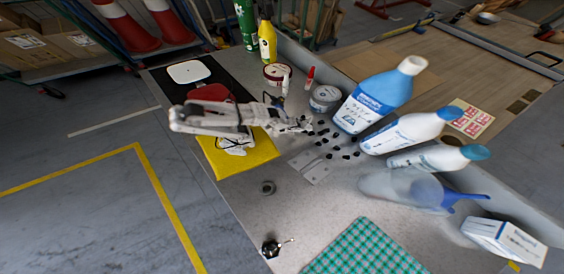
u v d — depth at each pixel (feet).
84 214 3.384
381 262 1.104
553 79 2.559
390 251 1.139
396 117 1.407
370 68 2.397
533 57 2.851
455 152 0.955
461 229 1.232
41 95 4.817
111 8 3.942
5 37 3.618
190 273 3.018
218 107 0.826
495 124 2.013
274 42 1.759
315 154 1.490
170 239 3.259
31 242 3.105
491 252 1.182
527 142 5.027
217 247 3.239
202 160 1.398
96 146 4.134
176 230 3.339
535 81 2.505
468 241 1.209
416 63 0.817
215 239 3.303
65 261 2.998
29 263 2.955
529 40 3.155
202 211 3.542
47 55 4.203
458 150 0.944
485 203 1.289
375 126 1.685
